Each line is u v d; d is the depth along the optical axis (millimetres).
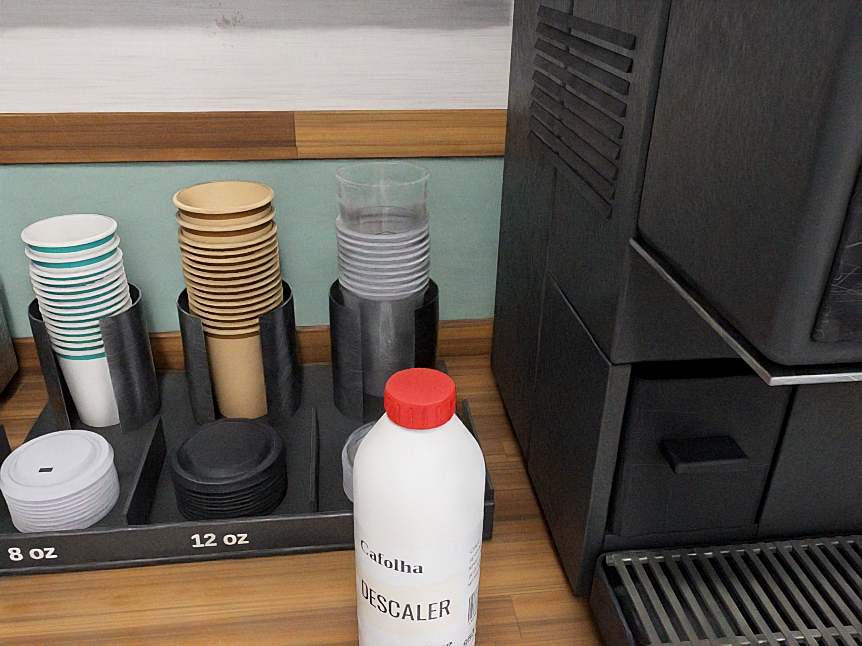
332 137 763
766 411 482
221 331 691
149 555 582
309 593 567
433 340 739
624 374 460
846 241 258
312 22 716
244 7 703
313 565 592
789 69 265
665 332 450
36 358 827
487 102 772
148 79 722
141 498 612
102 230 708
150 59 714
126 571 583
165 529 573
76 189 761
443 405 408
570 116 508
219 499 601
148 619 543
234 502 605
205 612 549
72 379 710
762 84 282
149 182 767
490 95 769
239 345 703
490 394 818
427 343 729
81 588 568
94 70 712
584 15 476
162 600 559
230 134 749
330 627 539
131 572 583
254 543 590
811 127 254
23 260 789
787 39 265
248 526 581
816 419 496
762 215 285
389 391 413
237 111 742
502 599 565
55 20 689
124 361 702
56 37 695
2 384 768
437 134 775
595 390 484
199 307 688
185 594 564
